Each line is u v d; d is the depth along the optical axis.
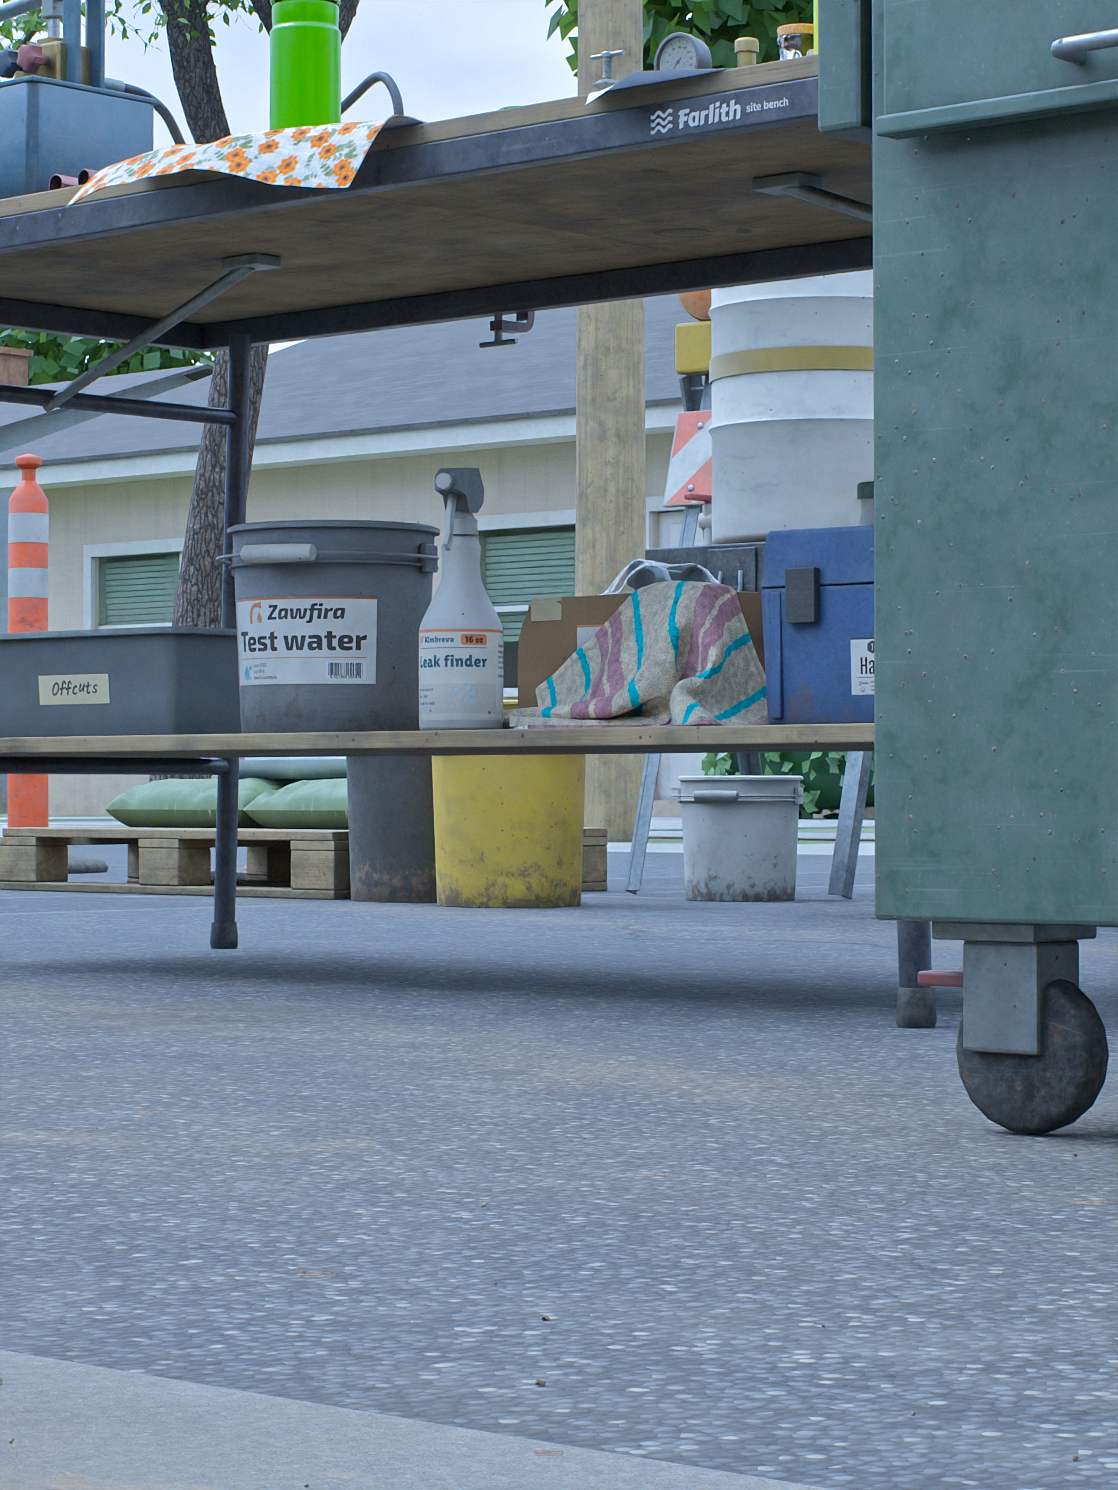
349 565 3.789
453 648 3.572
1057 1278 1.473
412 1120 2.186
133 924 5.384
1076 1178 1.853
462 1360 1.264
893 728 2.088
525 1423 1.137
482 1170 1.898
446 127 3.347
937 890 2.066
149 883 6.937
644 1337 1.317
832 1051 2.760
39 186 3.847
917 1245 1.582
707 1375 1.231
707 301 7.080
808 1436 1.114
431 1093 2.381
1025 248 2.028
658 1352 1.282
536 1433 1.120
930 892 2.069
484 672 3.579
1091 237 1.997
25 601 8.771
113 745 3.828
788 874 6.512
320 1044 2.840
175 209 3.599
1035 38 1.998
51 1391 1.201
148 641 4.039
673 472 7.099
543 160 3.263
